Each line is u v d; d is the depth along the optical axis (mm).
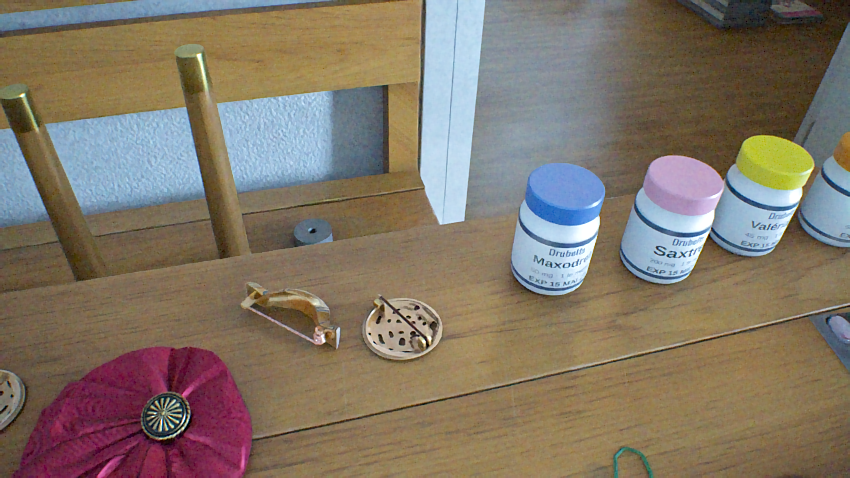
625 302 377
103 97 763
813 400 327
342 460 295
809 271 402
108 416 298
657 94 2133
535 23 2541
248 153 932
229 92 803
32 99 462
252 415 312
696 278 394
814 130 1423
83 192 899
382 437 305
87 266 560
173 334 348
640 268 385
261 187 977
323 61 812
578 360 343
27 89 456
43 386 319
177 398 297
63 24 744
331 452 298
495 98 2071
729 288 388
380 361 339
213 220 558
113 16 755
